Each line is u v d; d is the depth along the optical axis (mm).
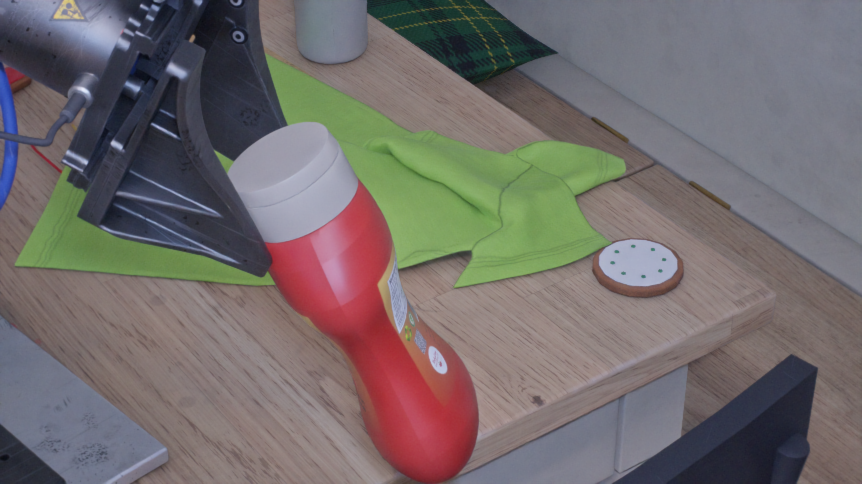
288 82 1425
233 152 809
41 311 1177
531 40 1976
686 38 1863
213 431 1074
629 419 1229
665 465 884
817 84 1716
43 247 1236
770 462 953
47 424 1061
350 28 1439
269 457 1054
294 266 756
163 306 1181
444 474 808
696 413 1527
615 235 1247
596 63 2016
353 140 1353
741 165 1859
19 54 726
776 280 1689
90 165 745
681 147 1893
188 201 744
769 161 1818
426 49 1915
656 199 1809
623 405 1219
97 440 1049
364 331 765
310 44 1447
